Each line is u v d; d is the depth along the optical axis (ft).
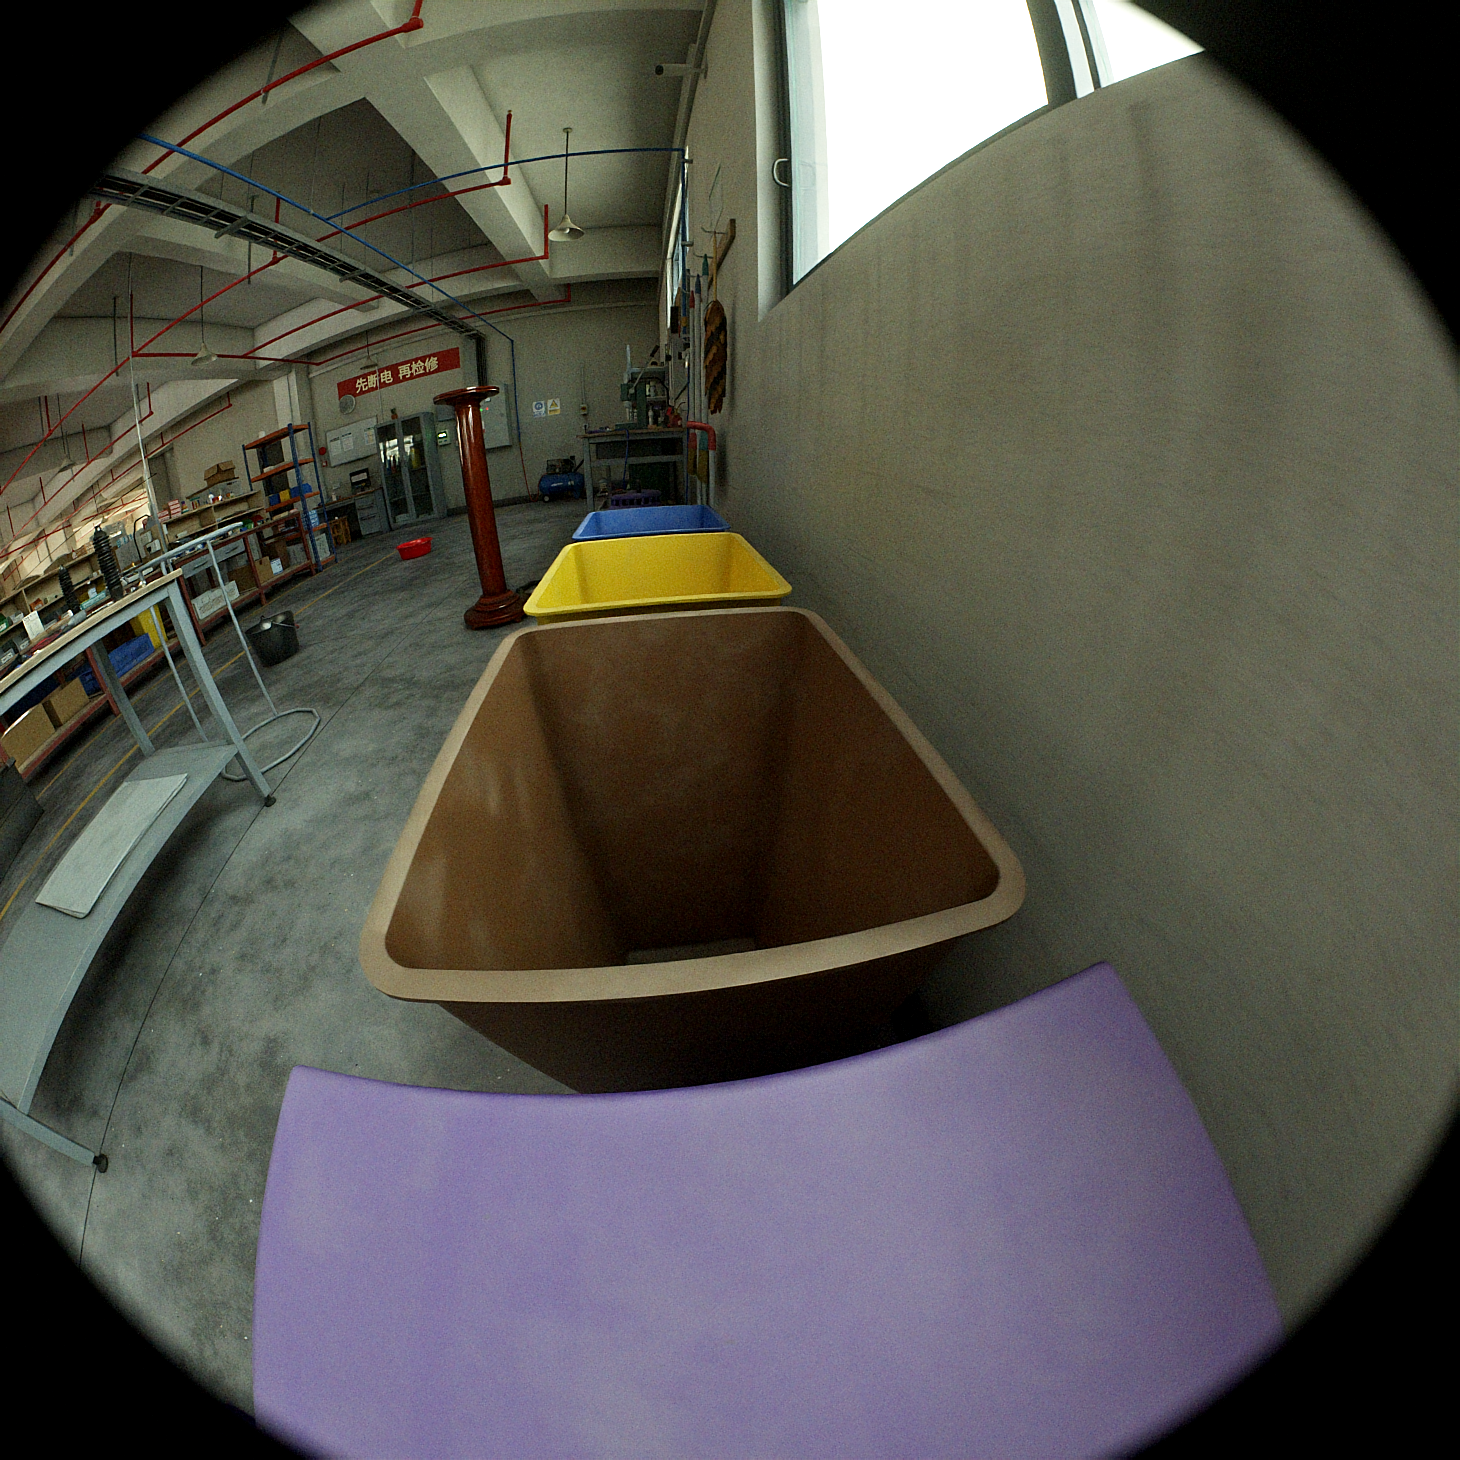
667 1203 0.294
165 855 2.586
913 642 1.792
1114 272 0.483
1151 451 0.612
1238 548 0.481
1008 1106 0.341
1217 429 0.442
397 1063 1.782
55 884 1.174
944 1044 0.414
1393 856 0.208
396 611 7.925
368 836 3.150
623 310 17.195
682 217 5.334
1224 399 0.400
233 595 9.392
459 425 5.168
